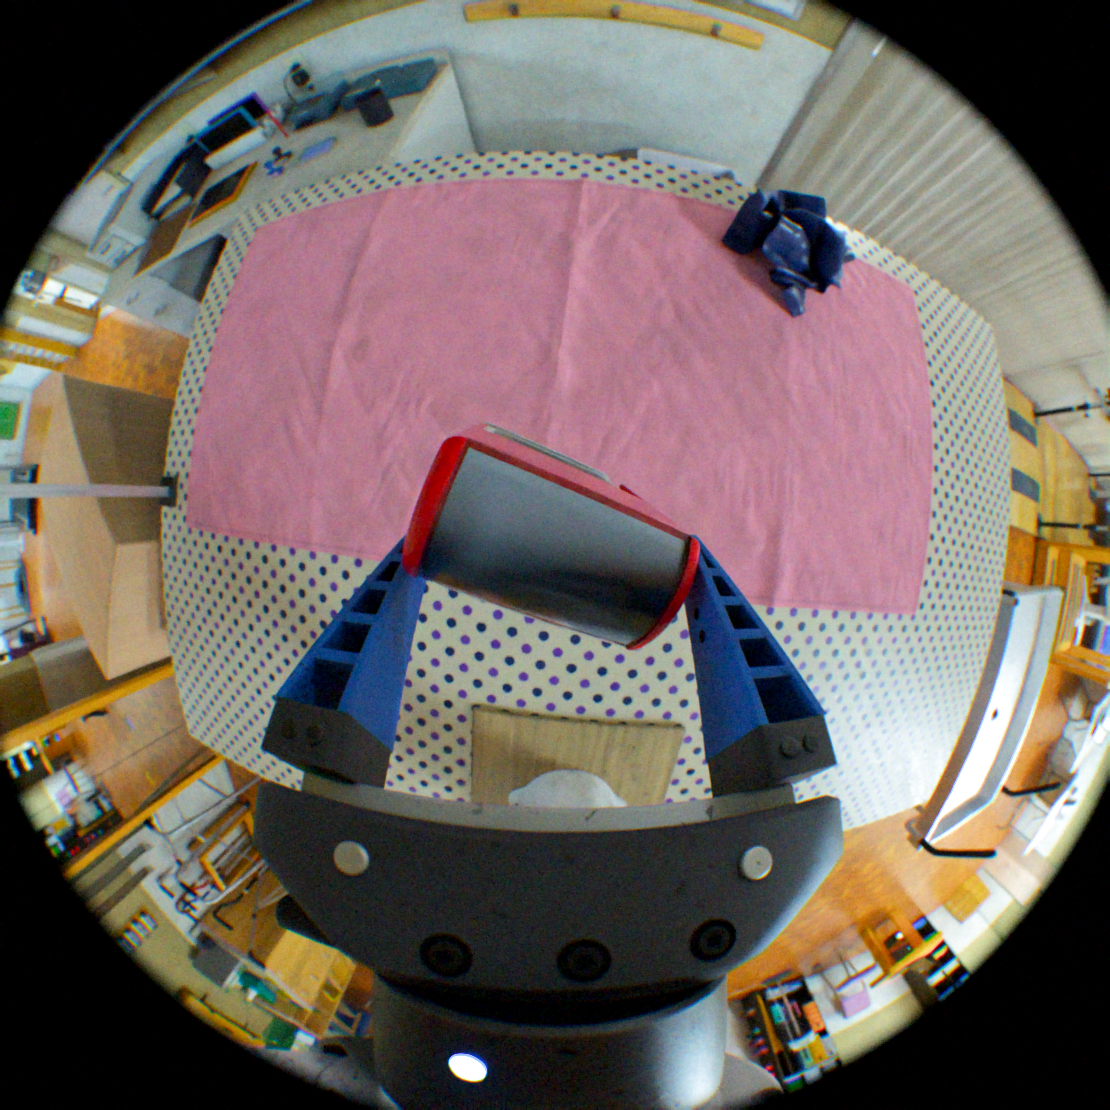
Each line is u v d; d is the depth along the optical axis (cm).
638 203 45.3
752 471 48.0
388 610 8.5
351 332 47.7
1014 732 60.0
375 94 41.9
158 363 130.9
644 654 50.2
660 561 9.7
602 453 48.4
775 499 48.2
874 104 29.3
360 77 42.9
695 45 36.3
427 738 52.0
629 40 39.4
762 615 49.4
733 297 46.2
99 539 46.6
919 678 49.5
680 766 51.3
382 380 48.4
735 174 83.9
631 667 50.3
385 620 8.3
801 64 29.4
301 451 49.3
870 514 47.8
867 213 76.3
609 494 10.6
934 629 48.8
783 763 5.8
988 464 46.0
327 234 46.5
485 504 8.6
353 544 50.0
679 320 46.8
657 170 44.6
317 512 49.8
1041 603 59.8
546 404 47.7
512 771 50.8
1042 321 54.2
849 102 34.1
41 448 140.0
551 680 50.7
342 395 48.6
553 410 47.7
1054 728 133.5
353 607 8.5
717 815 6.0
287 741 5.5
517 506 8.8
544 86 61.6
